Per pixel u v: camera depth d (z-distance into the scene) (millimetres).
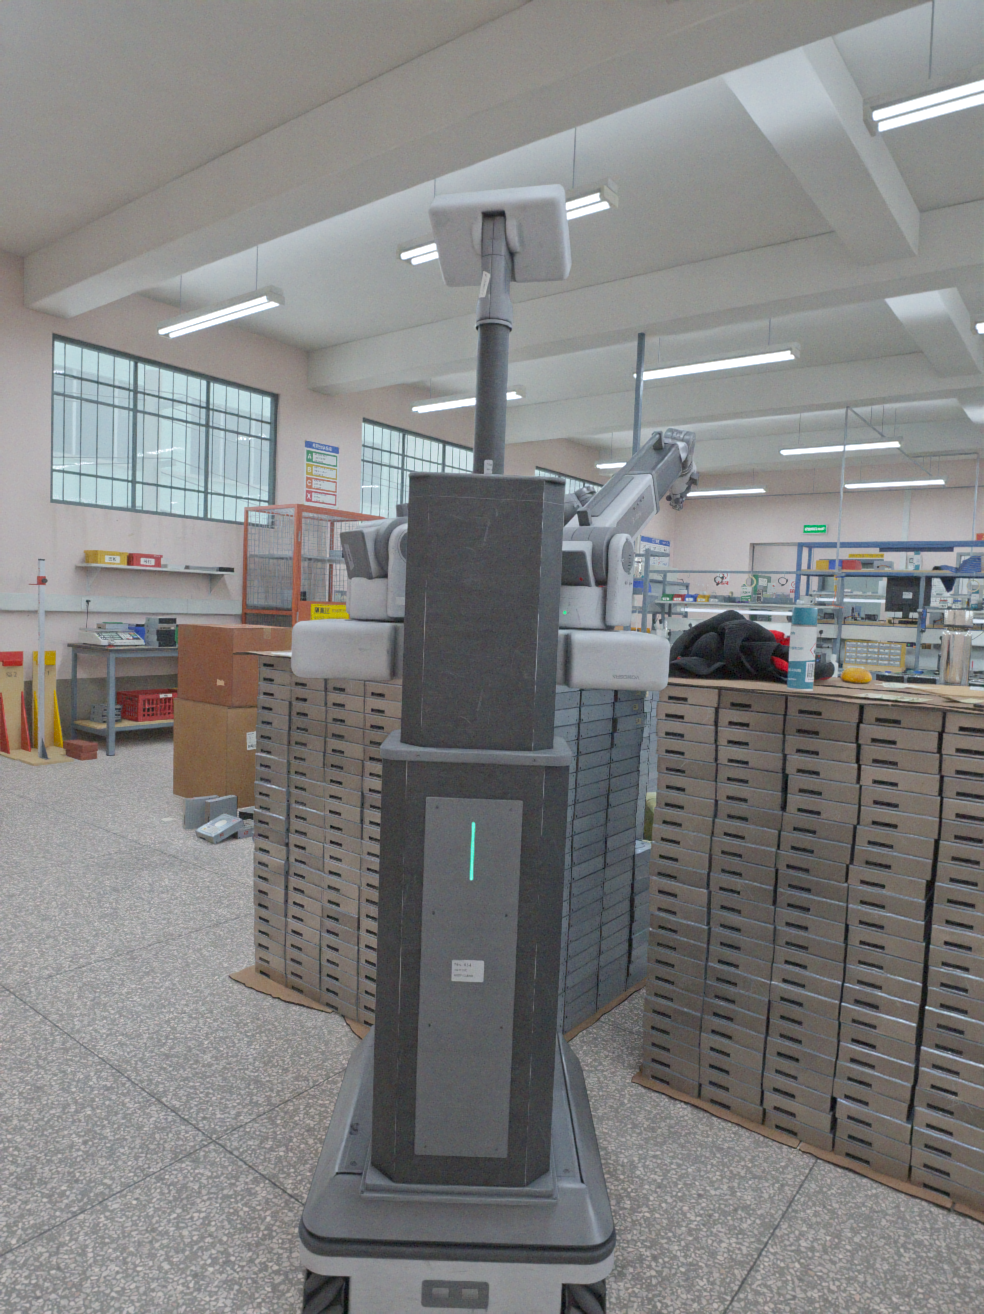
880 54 3244
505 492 1168
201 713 4509
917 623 6985
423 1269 1217
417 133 3402
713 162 4112
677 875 1939
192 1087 1905
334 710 2239
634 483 1609
